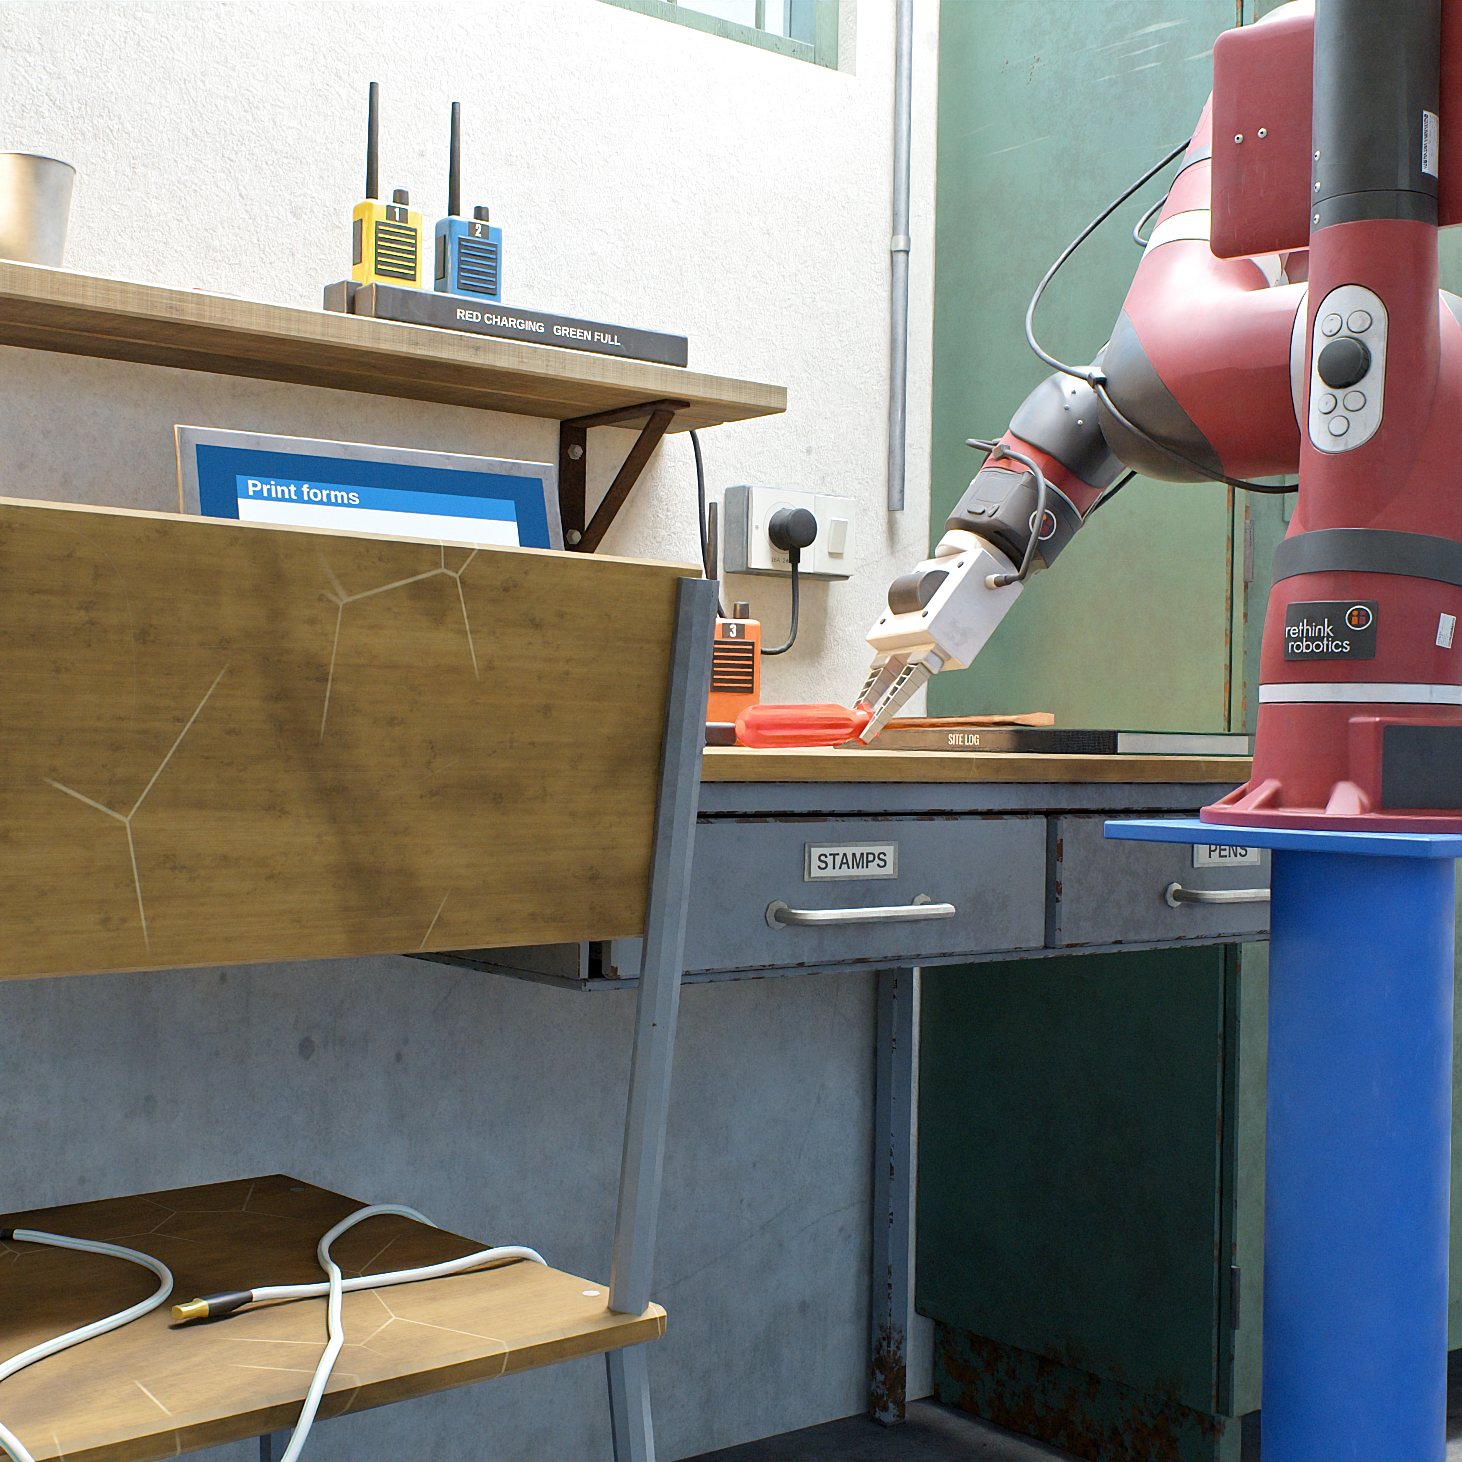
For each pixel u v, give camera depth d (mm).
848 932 1355
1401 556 1259
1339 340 1284
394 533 1599
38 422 1675
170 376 1745
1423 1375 1271
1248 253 1400
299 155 1818
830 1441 2160
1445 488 1269
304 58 1820
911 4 2251
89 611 833
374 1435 1877
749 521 2091
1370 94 1286
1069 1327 2110
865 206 2240
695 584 1030
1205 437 1429
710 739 1450
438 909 970
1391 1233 1264
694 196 2093
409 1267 1147
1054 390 1557
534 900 1008
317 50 1828
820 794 1343
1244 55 1399
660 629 1039
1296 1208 1290
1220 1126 1962
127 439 1722
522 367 1733
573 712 1008
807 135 2187
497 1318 1050
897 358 2247
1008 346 2203
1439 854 1159
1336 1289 1271
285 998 1818
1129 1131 2050
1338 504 1277
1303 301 1384
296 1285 1106
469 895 981
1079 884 1495
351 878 935
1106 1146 2074
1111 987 2072
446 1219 1923
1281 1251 1302
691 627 1032
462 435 1925
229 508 1526
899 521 2276
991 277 2225
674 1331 2091
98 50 1703
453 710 960
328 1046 1844
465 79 1923
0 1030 1661
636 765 1040
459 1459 1934
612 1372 1068
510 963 1313
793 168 2175
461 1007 1931
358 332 1637
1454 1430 2231
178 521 854
